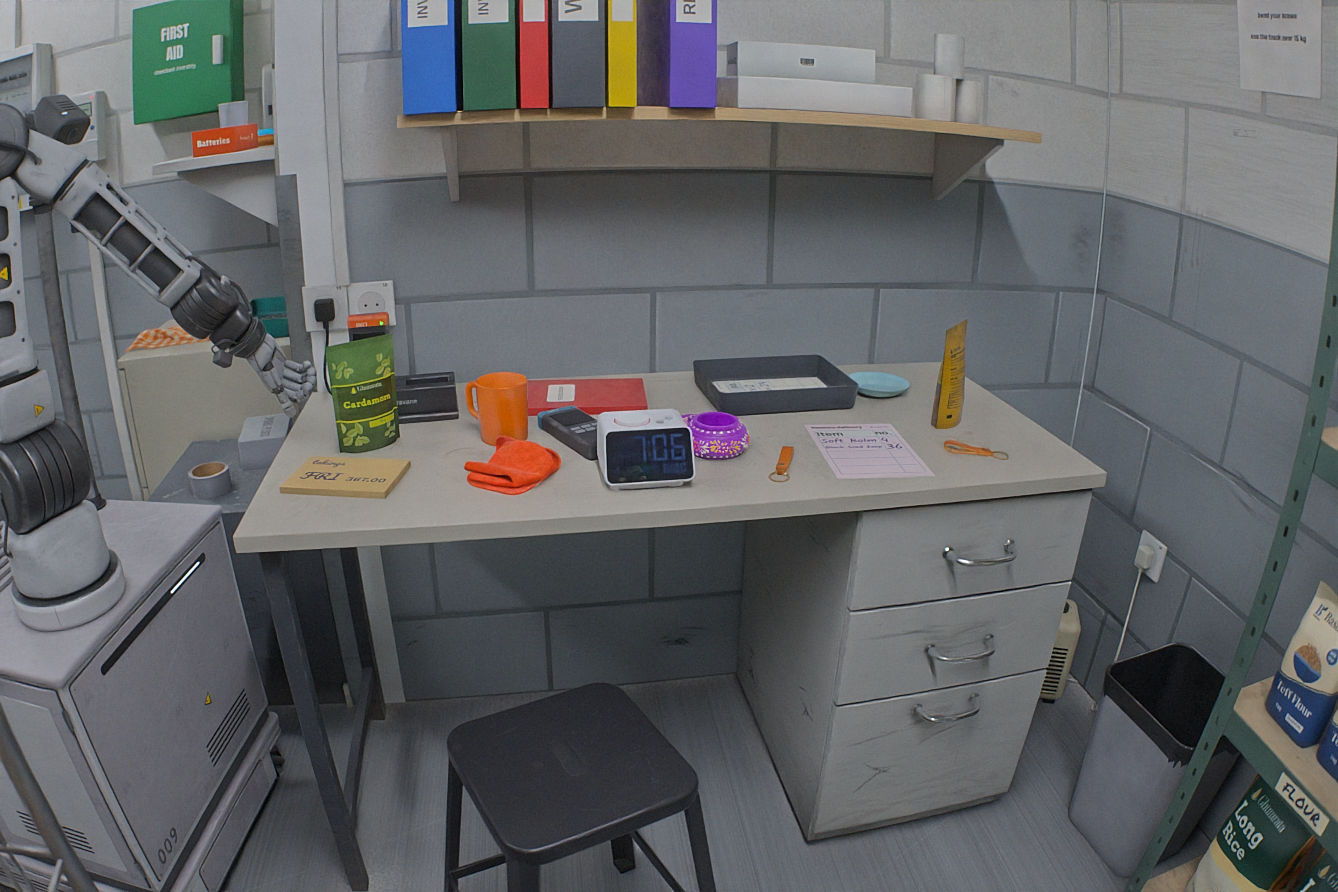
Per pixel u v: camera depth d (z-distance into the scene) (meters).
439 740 1.753
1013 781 1.592
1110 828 1.331
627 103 1.190
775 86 1.256
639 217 1.545
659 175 1.521
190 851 1.204
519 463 1.211
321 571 1.716
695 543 1.824
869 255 1.640
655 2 1.233
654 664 1.930
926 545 1.225
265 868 1.381
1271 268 1.188
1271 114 1.101
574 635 1.866
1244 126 1.182
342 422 1.273
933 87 1.330
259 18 2.016
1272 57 1.055
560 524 1.105
